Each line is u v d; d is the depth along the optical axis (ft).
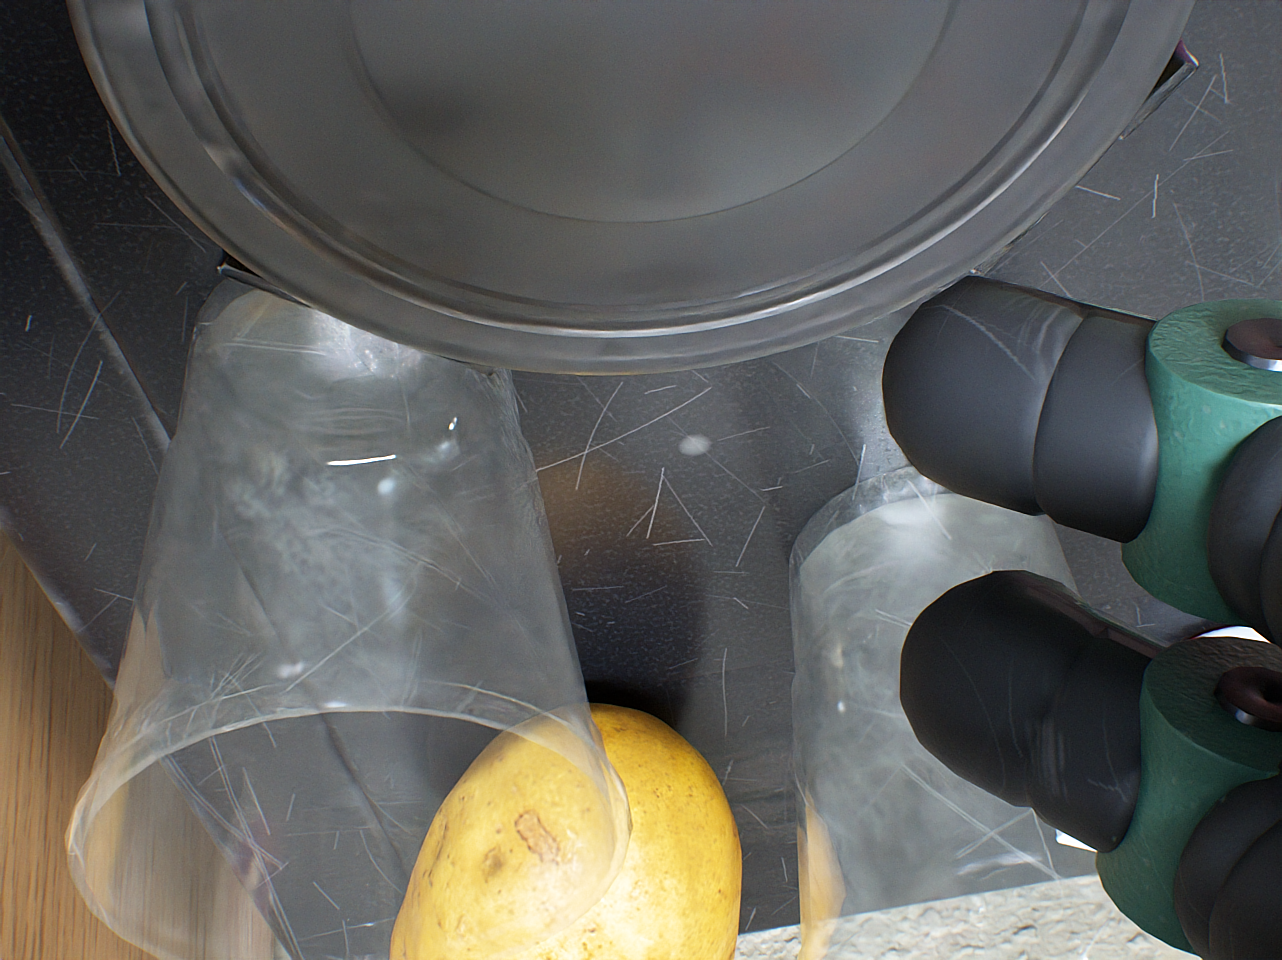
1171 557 0.355
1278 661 0.373
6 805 1.411
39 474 1.254
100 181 1.090
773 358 1.242
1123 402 0.352
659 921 1.357
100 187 1.094
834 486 1.337
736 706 1.515
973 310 0.370
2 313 1.153
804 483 1.332
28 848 1.434
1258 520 0.330
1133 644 0.374
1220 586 0.343
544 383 1.238
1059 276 1.214
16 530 1.293
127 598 1.351
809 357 1.244
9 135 1.064
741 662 1.474
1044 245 1.193
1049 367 0.360
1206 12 1.079
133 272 1.140
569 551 1.361
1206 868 0.345
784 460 1.313
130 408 1.219
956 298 0.374
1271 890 0.333
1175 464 0.348
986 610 0.382
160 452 1.251
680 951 1.376
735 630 1.445
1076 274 1.214
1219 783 0.349
